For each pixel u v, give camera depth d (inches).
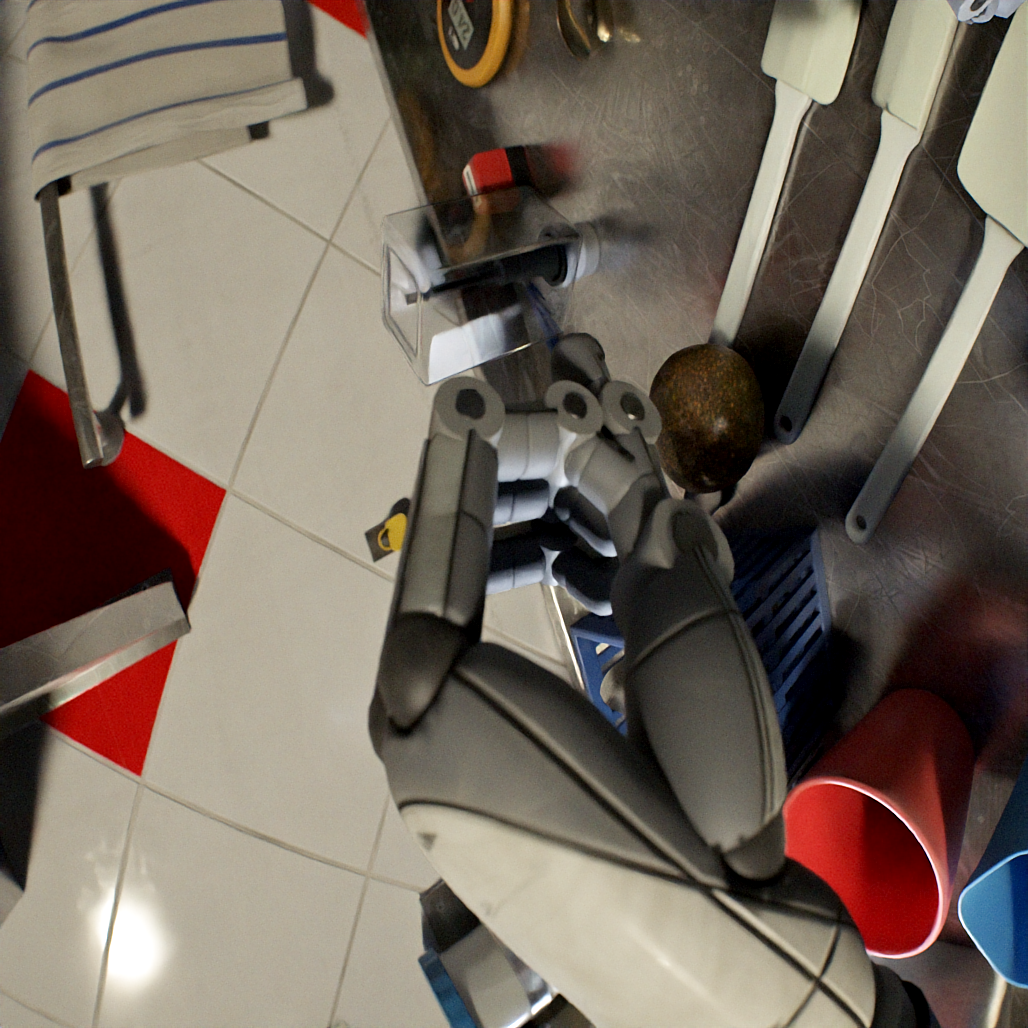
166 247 15.73
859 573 11.86
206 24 13.95
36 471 13.22
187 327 15.93
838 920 3.18
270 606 16.45
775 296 11.81
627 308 16.06
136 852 13.47
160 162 14.18
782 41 9.20
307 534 17.28
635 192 14.35
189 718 14.85
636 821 3.19
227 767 15.22
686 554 4.49
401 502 18.86
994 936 6.86
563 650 20.76
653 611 4.18
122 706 13.90
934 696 10.51
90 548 13.92
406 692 3.54
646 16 11.95
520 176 17.35
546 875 3.14
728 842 3.20
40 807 12.16
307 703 16.65
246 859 15.09
